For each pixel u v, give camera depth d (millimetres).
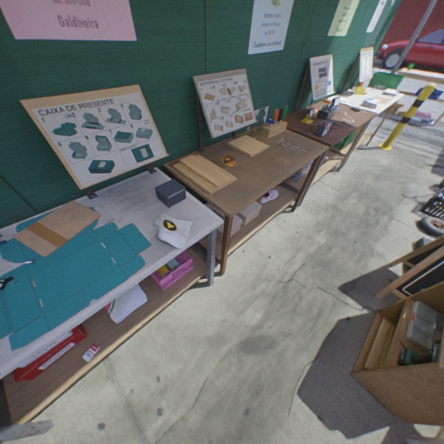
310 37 1649
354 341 1320
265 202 1925
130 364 1169
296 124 1870
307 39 1637
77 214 937
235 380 1145
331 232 1975
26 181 857
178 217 971
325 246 1851
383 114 4527
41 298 675
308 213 2144
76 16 700
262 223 1735
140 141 947
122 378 1125
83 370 986
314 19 1563
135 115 915
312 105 2292
